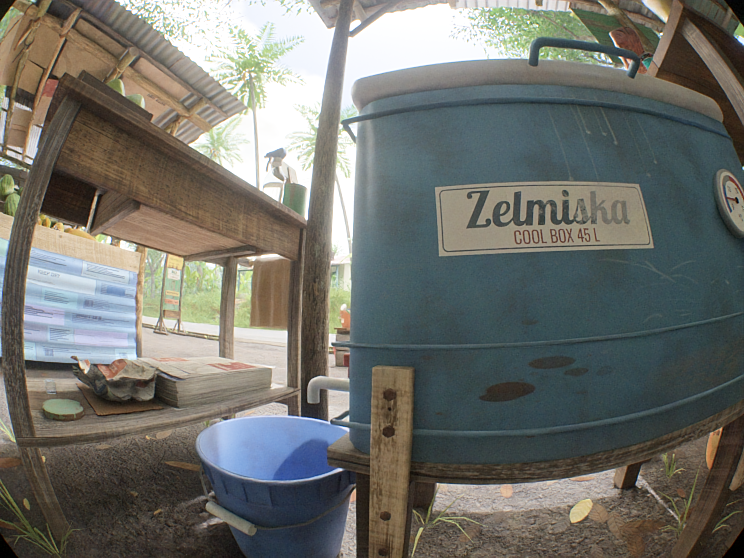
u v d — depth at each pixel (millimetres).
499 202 209
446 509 409
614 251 169
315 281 788
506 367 188
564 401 167
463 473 187
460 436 188
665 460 312
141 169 378
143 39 992
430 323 214
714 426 88
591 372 163
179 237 633
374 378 207
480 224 212
